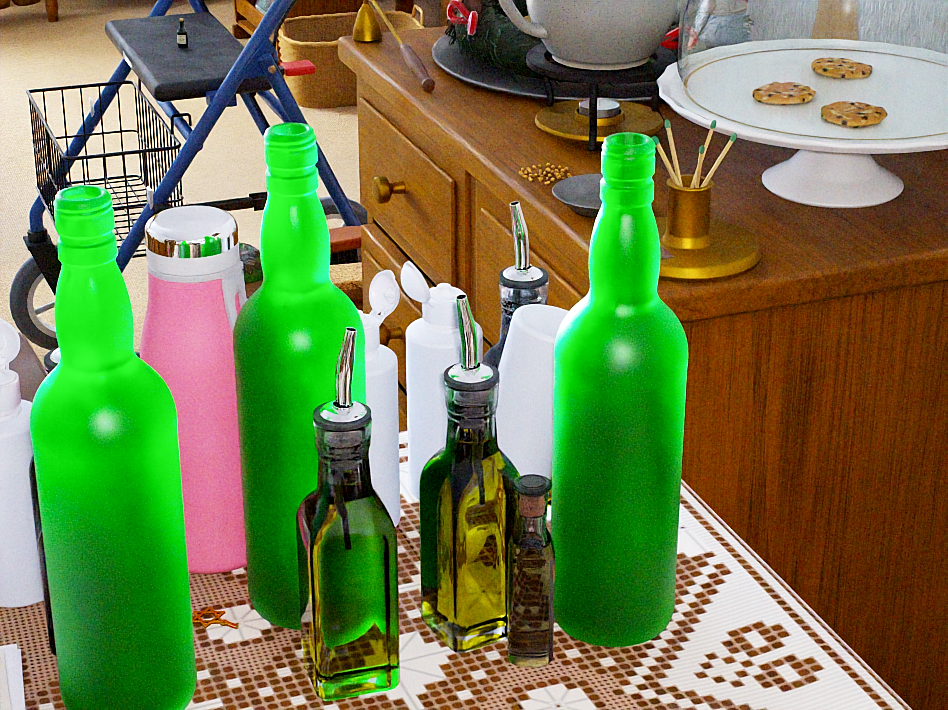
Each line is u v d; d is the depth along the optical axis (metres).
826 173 1.533
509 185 1.582
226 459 1.086
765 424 1.456
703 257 1.388
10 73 4.773
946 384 1.508
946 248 1.438
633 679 1.022
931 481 1.545
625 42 1.606
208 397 1.065
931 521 1.563
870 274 1.415
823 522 1.519
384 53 1.945
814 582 1.543
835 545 1.535
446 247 1.778
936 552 1.580
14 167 4.100
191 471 1.085
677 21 1.824
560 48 1.628
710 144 1.670
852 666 1.026
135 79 4.723
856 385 1.474
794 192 1.534
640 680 1.021
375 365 1.117
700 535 1.156
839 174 1.531
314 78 4.462
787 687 1.016
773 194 1.549
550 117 1.697
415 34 2.014
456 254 1.768
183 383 1.061
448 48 1.940
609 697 1.006
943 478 1.549
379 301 1.137
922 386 1.500
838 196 1.521
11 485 1.053
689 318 1.371
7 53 4.946
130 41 2.848
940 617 1.613
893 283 1.427
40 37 5.093
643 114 1.705
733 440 1.451
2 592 1.081
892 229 1.475
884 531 1.548
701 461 1.448
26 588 1.082
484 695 1.009
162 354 1.060
